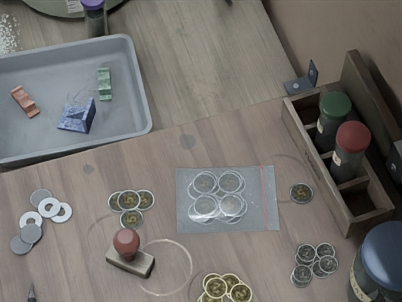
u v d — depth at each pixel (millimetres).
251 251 851
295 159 909
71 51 1161
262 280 834
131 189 890
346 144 803
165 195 886
